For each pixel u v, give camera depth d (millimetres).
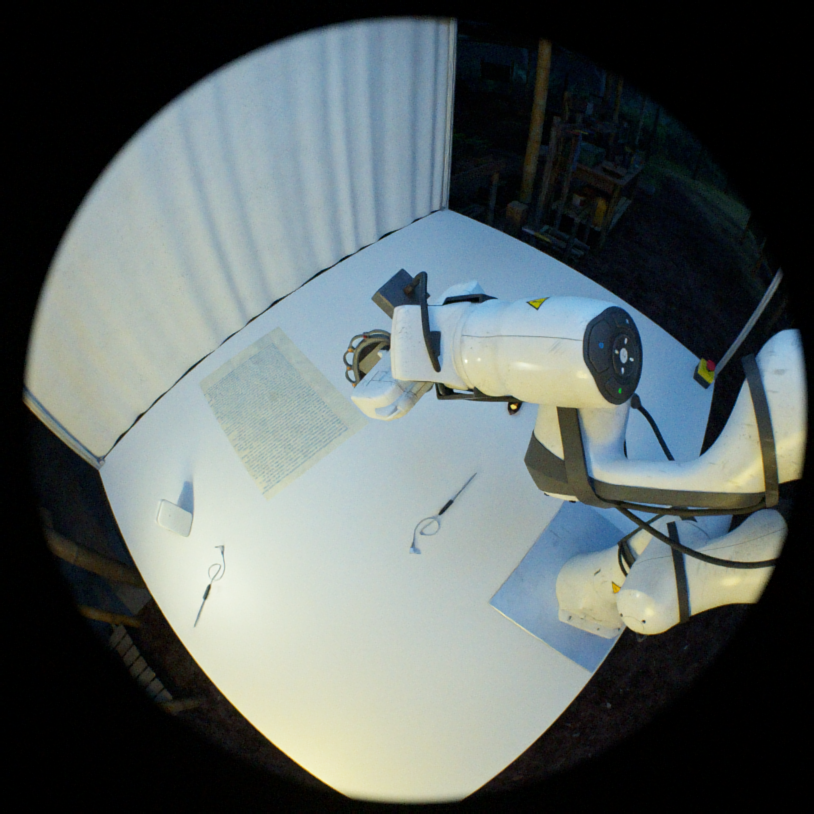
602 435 288
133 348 714
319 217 982
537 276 1142
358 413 851
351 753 432
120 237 511
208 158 567
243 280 912
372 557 677
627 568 427
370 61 631
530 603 611
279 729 449
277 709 479
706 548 263
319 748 432
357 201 1050
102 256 492
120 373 710
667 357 970
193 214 643
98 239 456
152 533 664
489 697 512
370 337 463
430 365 309
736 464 163
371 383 390
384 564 669
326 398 872
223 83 426
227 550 665
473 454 797
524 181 2233
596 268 2471
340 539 695
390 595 636
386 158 1002
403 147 1001
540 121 1742
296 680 524
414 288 360
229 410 853
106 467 745
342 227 1087
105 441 749
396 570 663
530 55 4753
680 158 6375
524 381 256
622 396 223
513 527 708
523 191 2308
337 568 662
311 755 418
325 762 411
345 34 498
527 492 749
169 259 665
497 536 699
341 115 744
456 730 471
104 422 730
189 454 783
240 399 870
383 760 425
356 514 724
